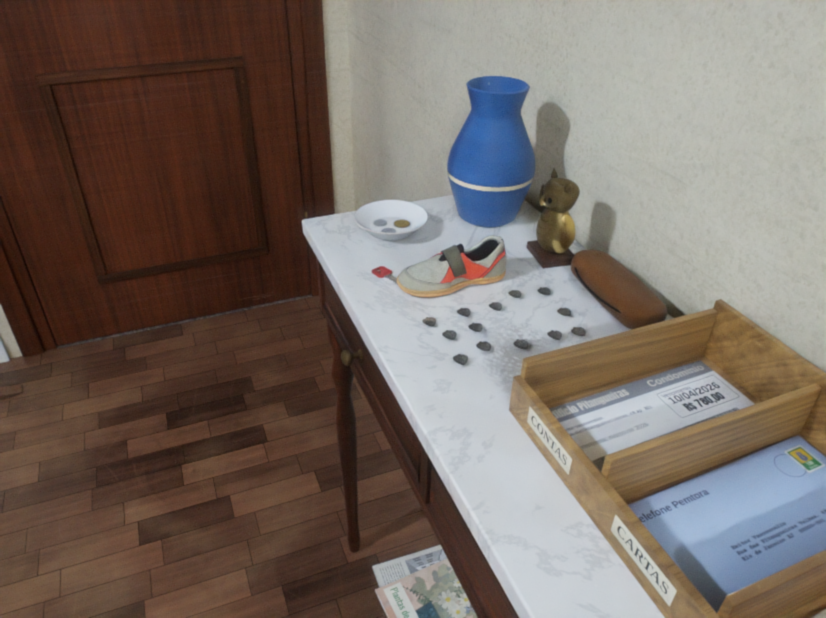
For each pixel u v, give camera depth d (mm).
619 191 859
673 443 523
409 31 1401
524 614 475
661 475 545
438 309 785
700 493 542
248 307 2187
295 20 1739
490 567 567
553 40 924
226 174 1899
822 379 573
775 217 642
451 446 600
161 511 1493
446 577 1350
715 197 708
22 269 1818
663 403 637
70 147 1697
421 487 719
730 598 407
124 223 1861
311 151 1949
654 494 541
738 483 551
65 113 1649
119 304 1991
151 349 1991
